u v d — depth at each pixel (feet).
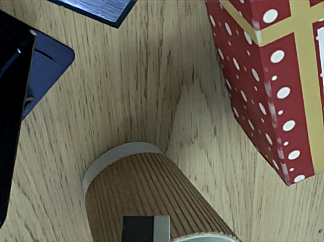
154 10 1.592
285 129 1.559
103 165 1.786
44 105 1.643
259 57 1.401
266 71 1.420
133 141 1.831
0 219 0.898
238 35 1.465
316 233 2.467
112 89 1.692
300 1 1.332
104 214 1.686
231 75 1.694
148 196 1.651
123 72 1.672
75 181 1.842
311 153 1.652
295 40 1.393
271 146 1.648
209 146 1.957
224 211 2.175
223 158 2.013
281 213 2.303
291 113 1.532
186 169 1.981
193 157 1.960
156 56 1.680
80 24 1.539
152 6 1.583
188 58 1.722
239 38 1.468
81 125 1.727
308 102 1.529
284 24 1.354
